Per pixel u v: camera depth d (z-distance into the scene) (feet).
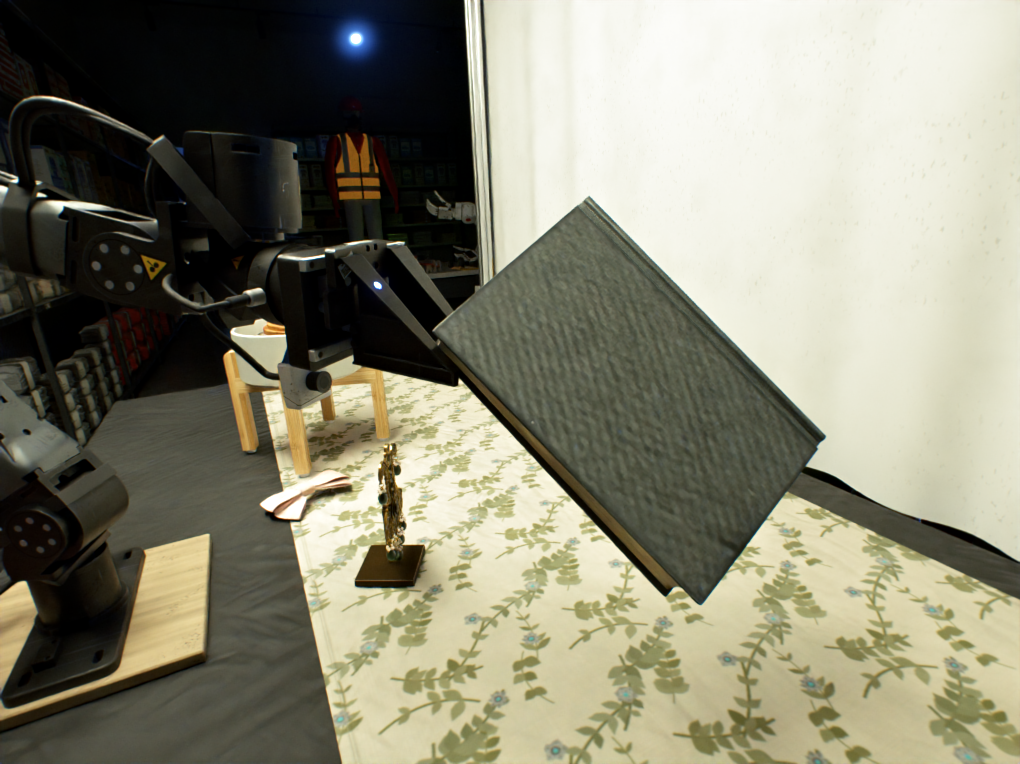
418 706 1.305
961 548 1.785
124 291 1.184
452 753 1.186
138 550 1.886
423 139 24.269
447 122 24.595
